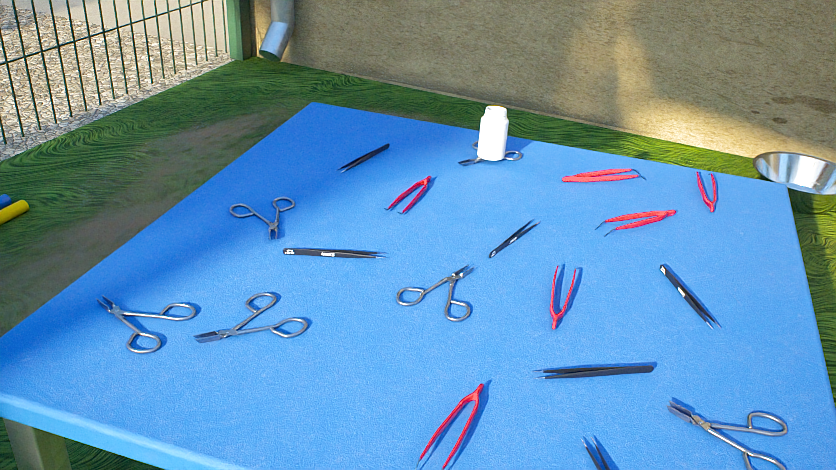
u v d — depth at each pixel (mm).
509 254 1062
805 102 2119
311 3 2626
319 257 1029
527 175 1286
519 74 2428
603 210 1191
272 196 1173
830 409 821
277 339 874
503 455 739
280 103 2423
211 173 1970
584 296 982
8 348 836
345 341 877
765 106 2167
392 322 913
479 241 1088
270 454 724
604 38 2268
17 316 1418
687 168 1345
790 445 771
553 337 904
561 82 2383
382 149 1336
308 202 1162
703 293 1003
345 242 1066
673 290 1005
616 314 952
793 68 2094
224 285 961
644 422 788
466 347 879
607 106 2356
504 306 954
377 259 1033
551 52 2354
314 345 868
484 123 1291
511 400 806
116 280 958
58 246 1632
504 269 1028
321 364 840
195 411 768
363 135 1396
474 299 963
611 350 889
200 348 853
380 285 979
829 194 1883
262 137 2185
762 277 1045
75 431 757
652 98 2288
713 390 837
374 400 795
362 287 973
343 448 736
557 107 2425
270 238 1065
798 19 2036
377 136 1395
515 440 757
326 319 911
